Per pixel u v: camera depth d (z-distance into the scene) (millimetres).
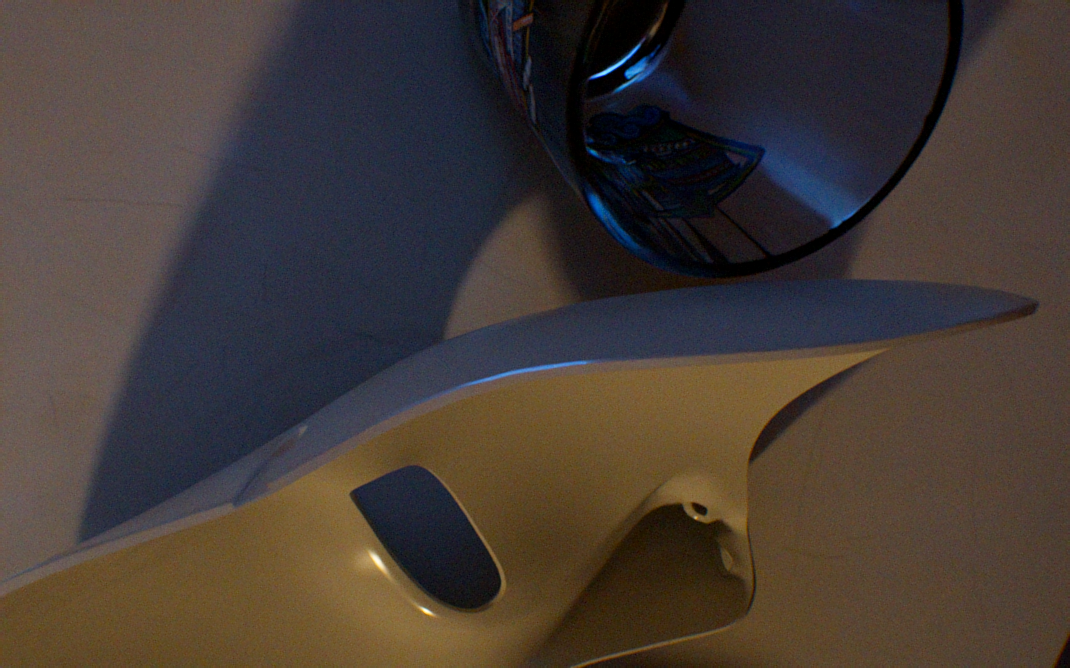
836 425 271
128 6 187
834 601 298
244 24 193
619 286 237
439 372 146
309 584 240
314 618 246
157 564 211
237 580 234
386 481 241
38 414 212
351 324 223
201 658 243
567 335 146
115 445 219
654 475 236
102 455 219
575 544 238
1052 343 280
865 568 296
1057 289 273
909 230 252
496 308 231
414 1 199
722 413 228
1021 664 331
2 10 182
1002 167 252
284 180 206
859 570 295
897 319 149
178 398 219
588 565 248
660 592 258
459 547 254
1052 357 282
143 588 219
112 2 186
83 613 212
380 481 241
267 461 152
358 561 234
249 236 209
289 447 157
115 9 186
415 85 206
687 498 251
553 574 238
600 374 213
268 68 197
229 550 226
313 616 246
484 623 236
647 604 257
